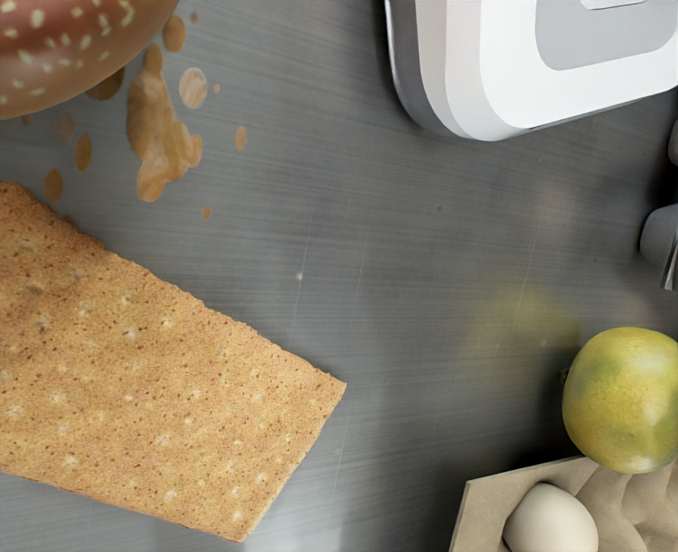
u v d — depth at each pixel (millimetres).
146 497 167
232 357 169
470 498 221
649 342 238
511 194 222
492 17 140
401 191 192
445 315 221
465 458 252
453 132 168
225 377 171
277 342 182
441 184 201
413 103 167
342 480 215
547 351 264
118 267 145
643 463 232
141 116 141
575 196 244
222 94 151
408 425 226
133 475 163
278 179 167
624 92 180
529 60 152
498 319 239
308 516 210
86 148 136
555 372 273
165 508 171
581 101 170
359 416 210
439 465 244
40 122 130
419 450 234
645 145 262
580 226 252
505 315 240
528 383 263
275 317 179
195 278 161
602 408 232
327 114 170
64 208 138
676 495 342
